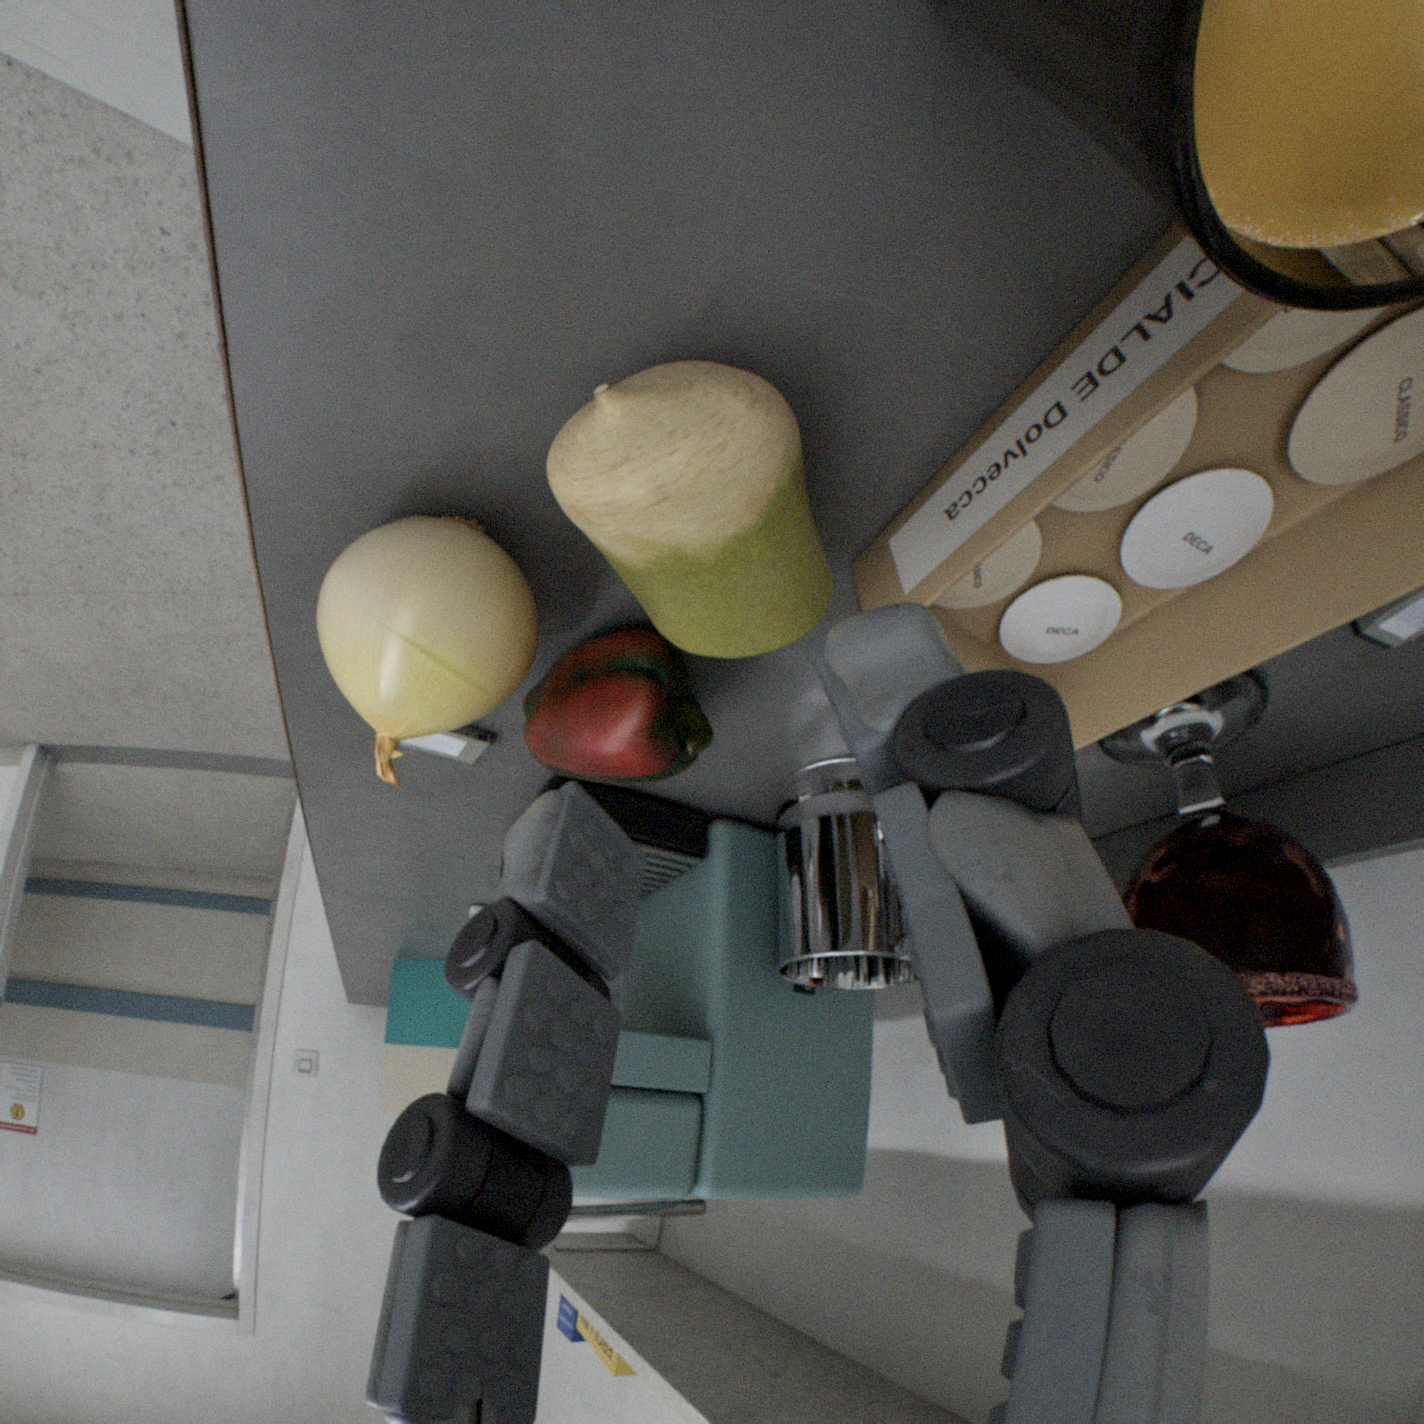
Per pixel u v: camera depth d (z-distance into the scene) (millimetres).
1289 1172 171
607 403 97
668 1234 961
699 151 51
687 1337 599
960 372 83
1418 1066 108
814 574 139
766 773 341
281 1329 1860
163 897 3196
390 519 185
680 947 435
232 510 890
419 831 511
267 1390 1831
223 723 1731
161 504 849
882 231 56
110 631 1228
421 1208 53
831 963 383
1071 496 97
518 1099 54
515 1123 55
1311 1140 161
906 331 78
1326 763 132
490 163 59
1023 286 54
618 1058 362
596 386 122
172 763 1996
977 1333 385
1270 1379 154
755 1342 581
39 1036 3003
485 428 142
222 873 3291
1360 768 116
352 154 56
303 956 1957
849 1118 400
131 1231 3056
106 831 2690
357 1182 1950
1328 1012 116
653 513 112
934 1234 457
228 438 718
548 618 238
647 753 232
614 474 106
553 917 67
